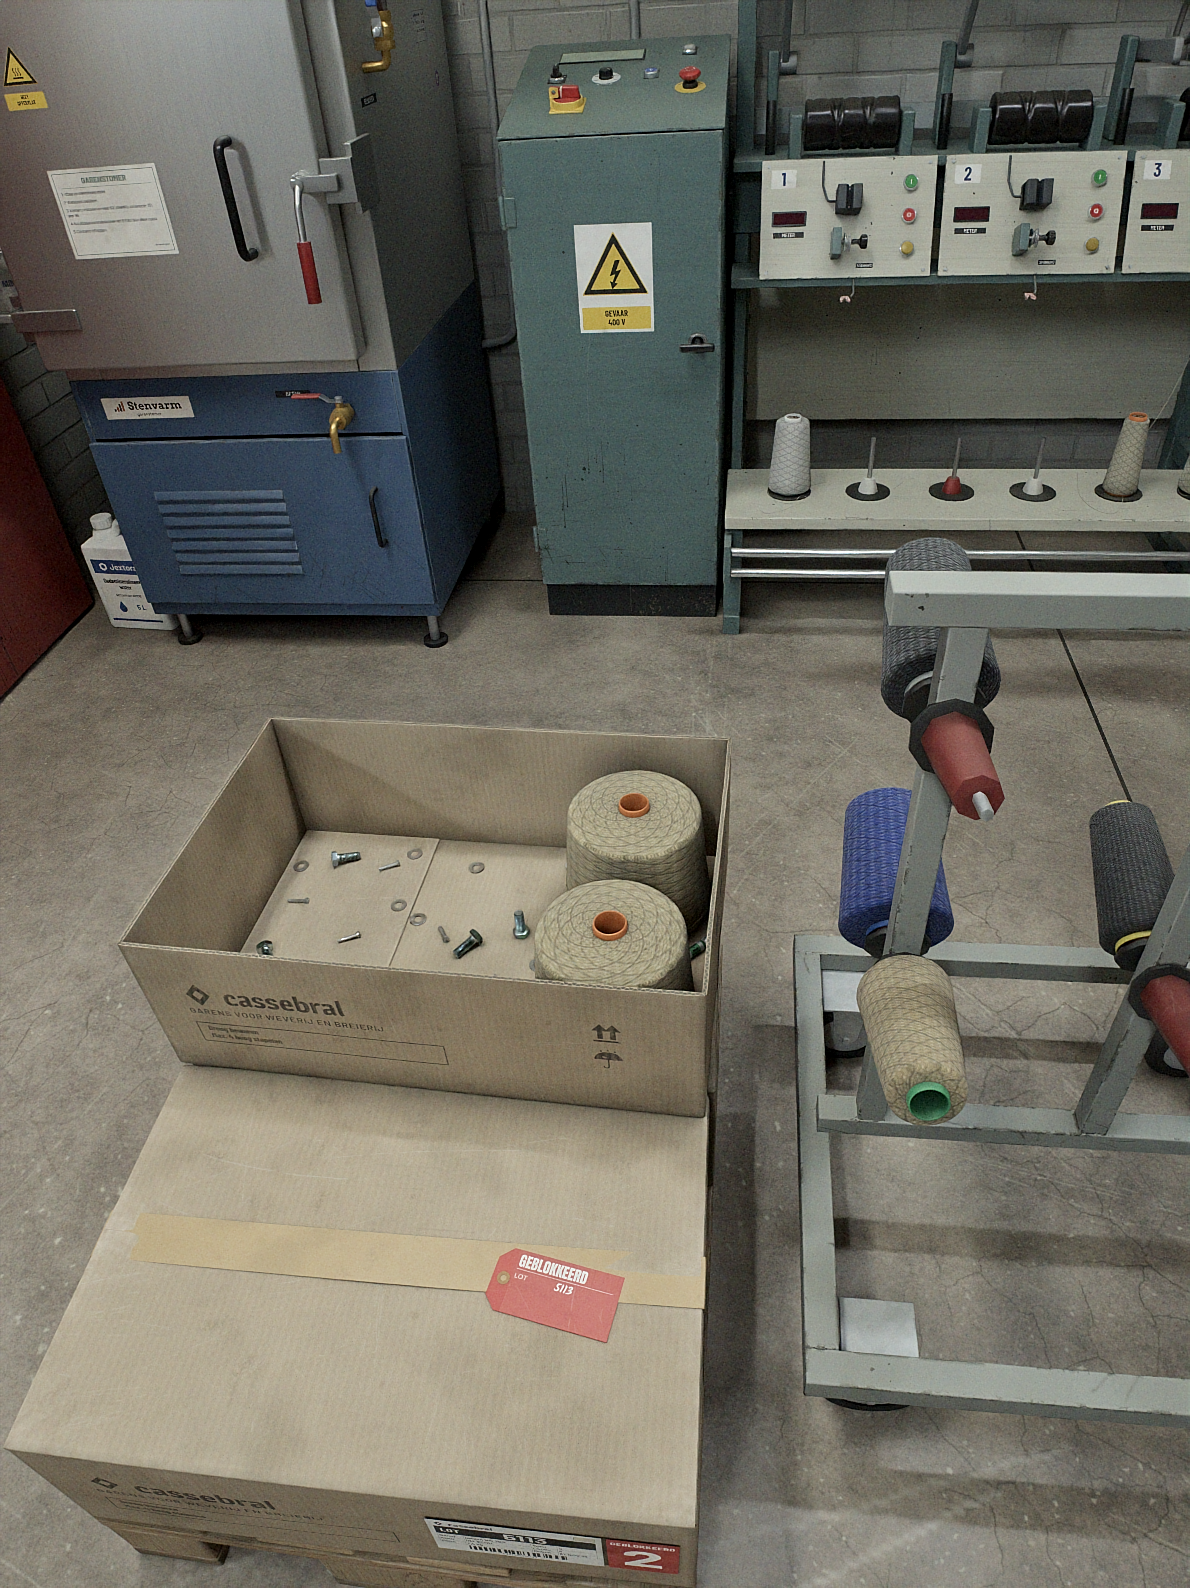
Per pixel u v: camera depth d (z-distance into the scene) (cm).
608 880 110.9
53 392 266.3
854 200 198.0
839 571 225.2
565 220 195.0
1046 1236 129.0
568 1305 92.4
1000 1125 117.3
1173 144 192.7
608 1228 97.9
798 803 195.9
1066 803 191.5
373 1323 92.3
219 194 179.0
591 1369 88.2
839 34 220.5
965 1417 113.7
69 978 172.2
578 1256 95.9
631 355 209.9
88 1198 140.6
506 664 239.6
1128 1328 119.8
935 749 78.4
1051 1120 117.4
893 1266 127.4
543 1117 107.7
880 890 103.0
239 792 124.8
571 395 216.7
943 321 247.2
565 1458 82.9
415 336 212.8
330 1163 105.0
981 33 217.2
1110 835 107.3
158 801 207.8
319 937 128.2
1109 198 196.9
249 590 238.2
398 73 195.9
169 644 256.1
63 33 165.3
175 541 232.0
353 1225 99.6
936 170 199.4
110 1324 93.1
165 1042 160.8
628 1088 104.8
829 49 222.5
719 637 243.3
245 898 127.9
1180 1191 132.3
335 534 226.1
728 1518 107.6
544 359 212.5
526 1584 94.6
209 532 229.2
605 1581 92.3
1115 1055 106.4
